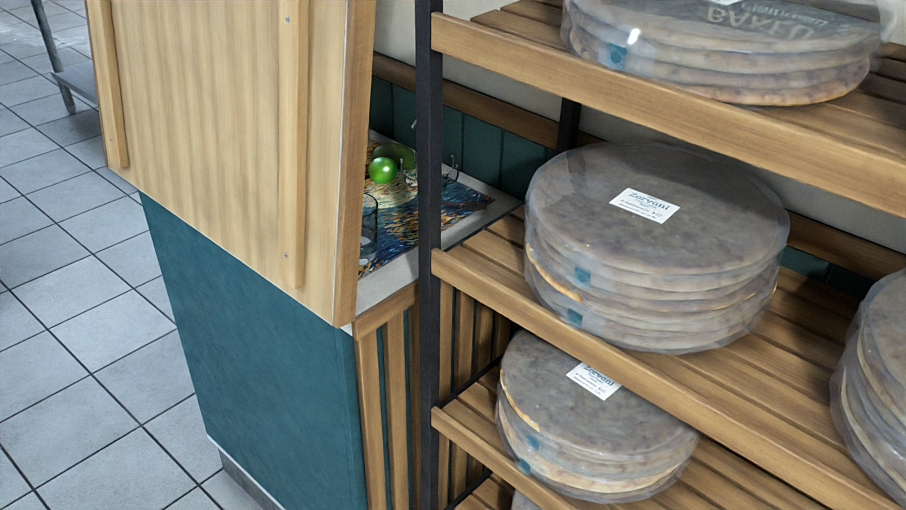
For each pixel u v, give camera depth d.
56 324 2.476
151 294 2.605
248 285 1.334
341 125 0.937
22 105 3.792
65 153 3.403
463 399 1.318
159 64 1.196
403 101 1.523
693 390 0.879
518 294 0.984
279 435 1.577
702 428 0.851
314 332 1.232
